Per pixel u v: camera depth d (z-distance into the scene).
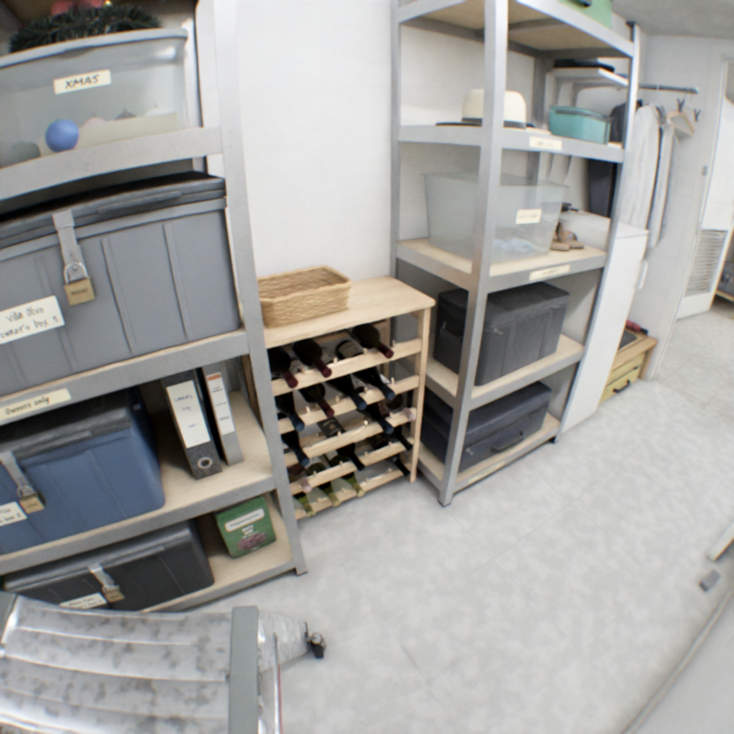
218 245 0.692
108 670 0.376
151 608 1.024
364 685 0.949
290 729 0.830
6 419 0.598
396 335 1.581
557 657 0.968
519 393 1.619
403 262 1.436
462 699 0.896
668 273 1.928
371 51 1.010
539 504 1.502
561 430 1.773
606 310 1.530
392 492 1.598
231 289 0.746
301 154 1.079
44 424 0.697
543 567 1.255
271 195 1.097
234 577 1.148
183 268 0.679
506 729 0.803
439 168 1.320
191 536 0.971
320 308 1.108
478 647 1.032
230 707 0.348
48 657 0.370
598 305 1.433
